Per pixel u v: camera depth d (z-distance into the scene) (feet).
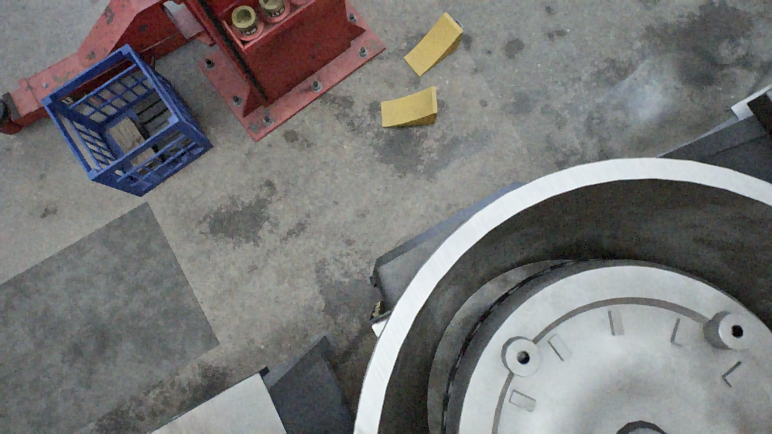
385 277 1.718
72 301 5.039
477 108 5.479
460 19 5.684
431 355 1.473
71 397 4.859
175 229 5.213
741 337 1.070
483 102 5.492
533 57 5.594
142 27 4.864
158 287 5.068
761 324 1.112
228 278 5.114
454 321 1.522
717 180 1.049
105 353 4.940
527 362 1.062
